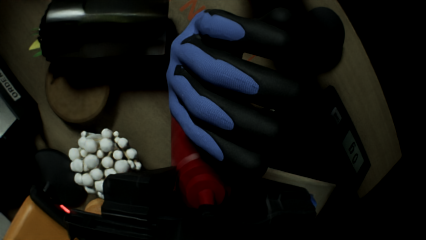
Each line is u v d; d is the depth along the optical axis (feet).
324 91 1.243
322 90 1.291
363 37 4.230
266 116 0.518
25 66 1.073
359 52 1.238
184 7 1.085
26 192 1.319
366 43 4.277
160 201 0.590
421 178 3.615
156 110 1.236
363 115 1.376
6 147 1.103
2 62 1.014
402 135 4.647
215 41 0.537
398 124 4.756
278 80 0.479
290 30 0.556
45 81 1.072
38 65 1.085
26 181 1.293
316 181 1.224
